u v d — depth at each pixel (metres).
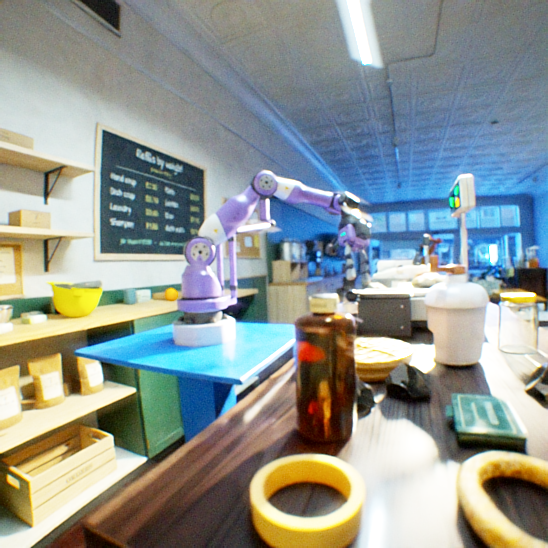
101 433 1.406
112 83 1.843
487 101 3.682
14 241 1.308
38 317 1.189
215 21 2.363
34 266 1.413
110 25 1.765
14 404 1.065
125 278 1.986
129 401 1.538
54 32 1.467
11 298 1.301
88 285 1.305
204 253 0.705
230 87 3.237
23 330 1.023
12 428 1.038
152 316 1.634
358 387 0.423
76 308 1.284
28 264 1.384
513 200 9.587
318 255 5.145
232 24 2.421
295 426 0.384
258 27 2.480
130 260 2.031
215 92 3.021
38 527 1.031
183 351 0.631
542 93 3.412
